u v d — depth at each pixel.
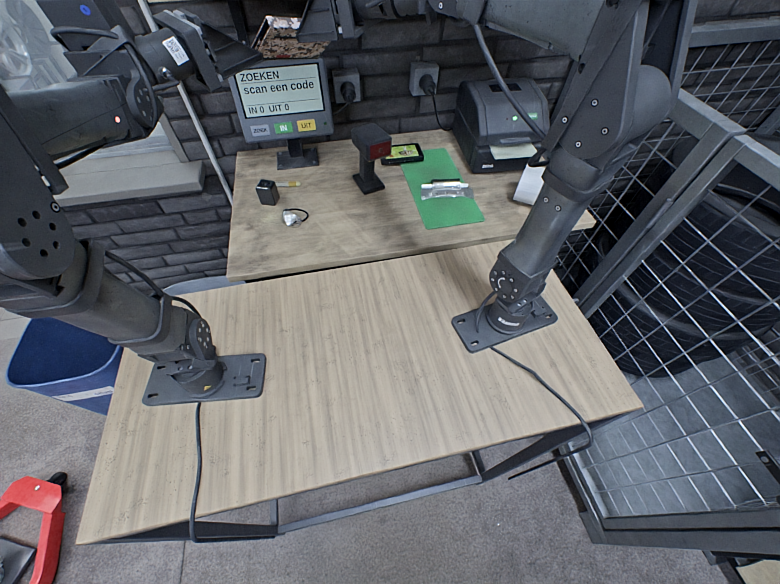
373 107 1.004
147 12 0.730
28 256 0.226
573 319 0.624
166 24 0.437
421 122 1.072
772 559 1.059
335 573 1.232
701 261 1.045
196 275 1.422
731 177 1.319
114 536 0.442
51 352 1.322
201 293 0.663
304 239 0.803
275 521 1.214
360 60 0.899
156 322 0.389
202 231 1.247
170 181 0.969
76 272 0.278
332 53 0.877
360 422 0.518
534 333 0.607
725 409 1.450
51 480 1.360
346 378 0.559
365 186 0.896
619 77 0.268
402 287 0.669
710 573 1.226
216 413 0.527
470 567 1.240
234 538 0.559
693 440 1.378
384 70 0.930
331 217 0.847
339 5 0.456
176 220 1.187
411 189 0.904
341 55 0.885
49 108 0.277
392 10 0.456
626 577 1.221
